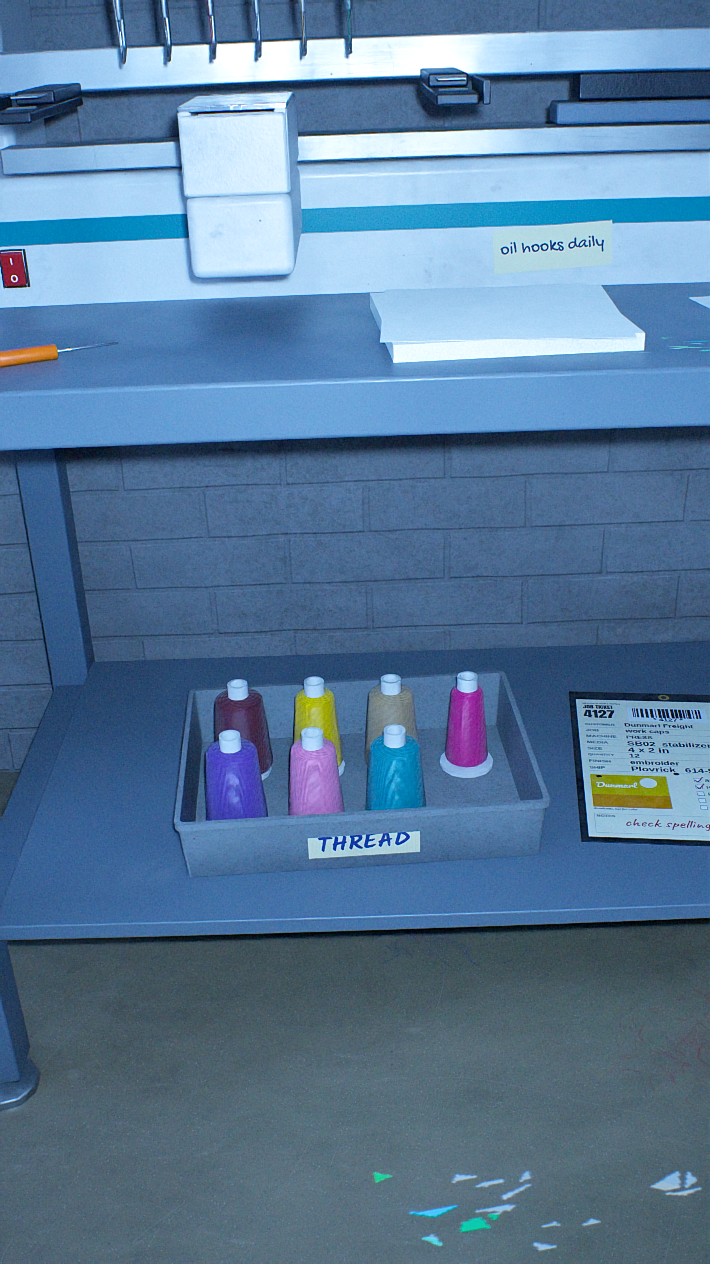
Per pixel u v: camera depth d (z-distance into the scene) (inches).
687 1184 43.92
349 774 53.30
